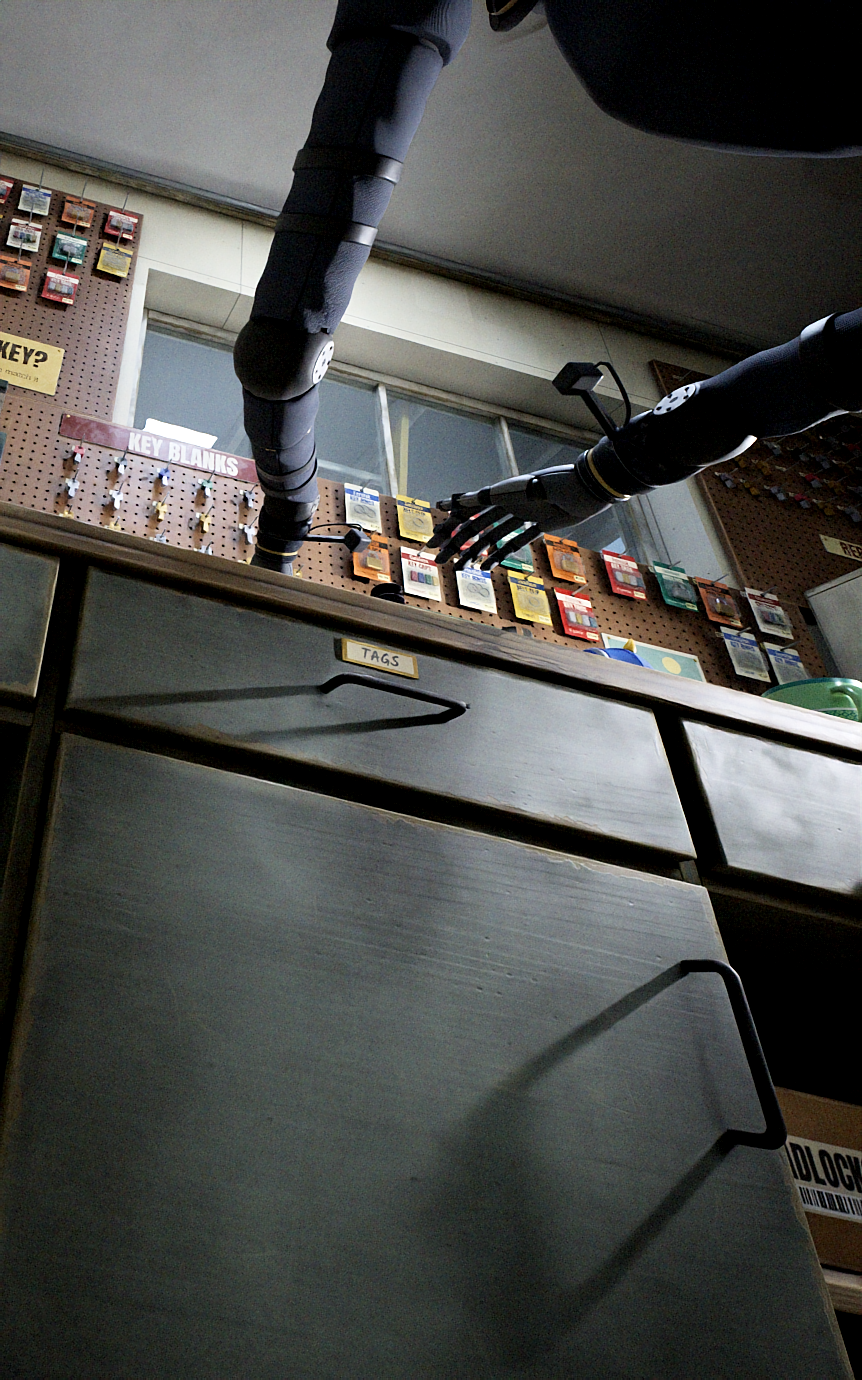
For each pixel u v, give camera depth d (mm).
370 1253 446
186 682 622
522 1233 465
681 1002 558
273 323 655
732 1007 532
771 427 546
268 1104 476
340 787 623
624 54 459
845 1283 522
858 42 429
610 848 648
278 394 686
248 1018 500
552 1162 488
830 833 660
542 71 1721
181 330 2040
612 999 550
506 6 545
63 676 712
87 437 1559
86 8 1785
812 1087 803
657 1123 512
